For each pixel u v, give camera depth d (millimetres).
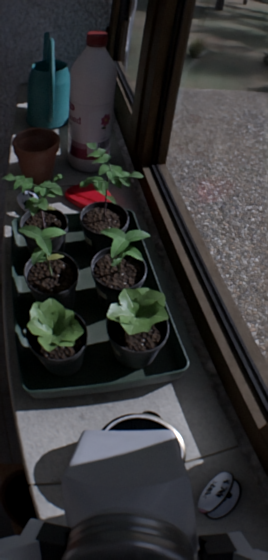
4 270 485
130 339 384
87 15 962
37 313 351
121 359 397
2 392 1045
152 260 571
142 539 59
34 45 952
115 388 371
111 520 67
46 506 236
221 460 329
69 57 1018
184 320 516
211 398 399
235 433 380
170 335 448
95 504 77
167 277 577
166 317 384
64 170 707
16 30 903
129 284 449
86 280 506
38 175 636
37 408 335
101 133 676
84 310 464
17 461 842
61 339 336
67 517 76
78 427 331
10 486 471
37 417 326
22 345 388
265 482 324
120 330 388
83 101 626
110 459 108
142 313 395
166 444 127
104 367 402
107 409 360
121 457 111
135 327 367
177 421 365
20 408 328
